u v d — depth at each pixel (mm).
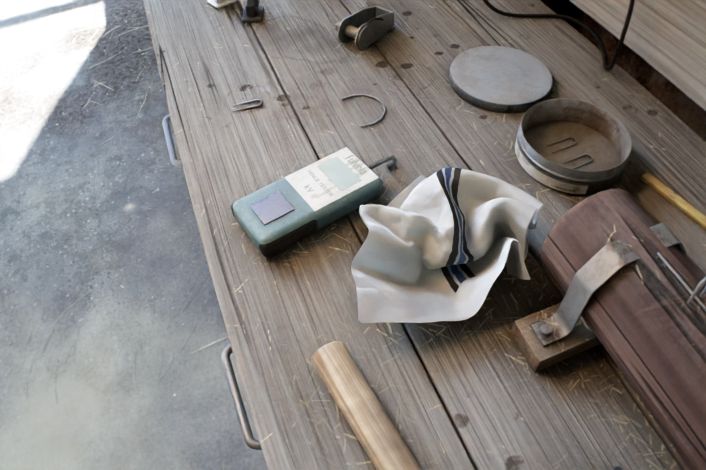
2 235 1768
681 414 380
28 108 2211
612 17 764
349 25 824
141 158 1981
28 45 2545
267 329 533
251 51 838
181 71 812
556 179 622
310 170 627
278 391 492
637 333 414
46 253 1714
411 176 656
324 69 800
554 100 686
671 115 719
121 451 1309
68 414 1370
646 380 408
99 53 2450
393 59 811
